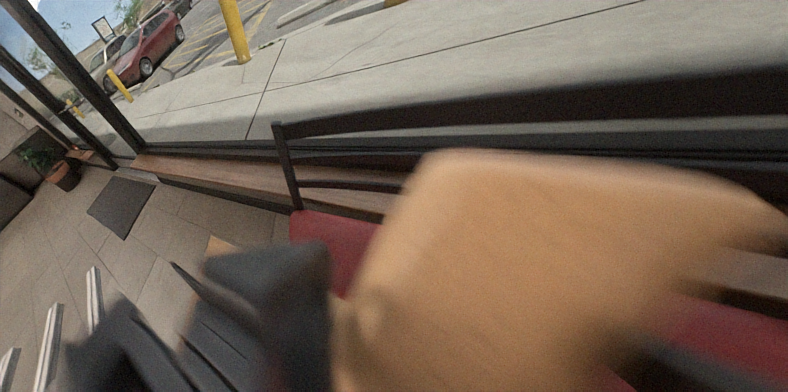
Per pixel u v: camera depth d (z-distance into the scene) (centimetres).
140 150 151.5
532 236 5.7
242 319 5.3
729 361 35.0
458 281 6.2
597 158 33.2
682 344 35.9
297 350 6.8
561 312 5.6
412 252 6.6
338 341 7.8
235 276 6.0
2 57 172.9
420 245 6.5
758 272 38.5
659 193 5.3
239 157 88.4
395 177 56.8
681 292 5.3
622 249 5.4
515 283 5.8
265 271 6.3
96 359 5.8
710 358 35.2
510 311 5.8
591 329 5.5
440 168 6.7
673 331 36.5
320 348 6.7
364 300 7.2
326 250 9.1
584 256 5.5
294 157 51.9
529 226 5.8
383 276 6.9
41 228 261.3
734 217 5.1
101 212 201.0
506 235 5.9
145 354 5.5
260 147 82.7
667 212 5.3
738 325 36.4
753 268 38.7
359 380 7.2
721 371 5.4
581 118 31.6
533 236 5.7
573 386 5.6
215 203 128.1
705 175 31.3
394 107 37.2
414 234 6.6
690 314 37.2
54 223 249.0
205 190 132.7
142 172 210.6
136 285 120.2
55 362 45.7
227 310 5.6
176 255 118.2
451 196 6.3
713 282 38.5
